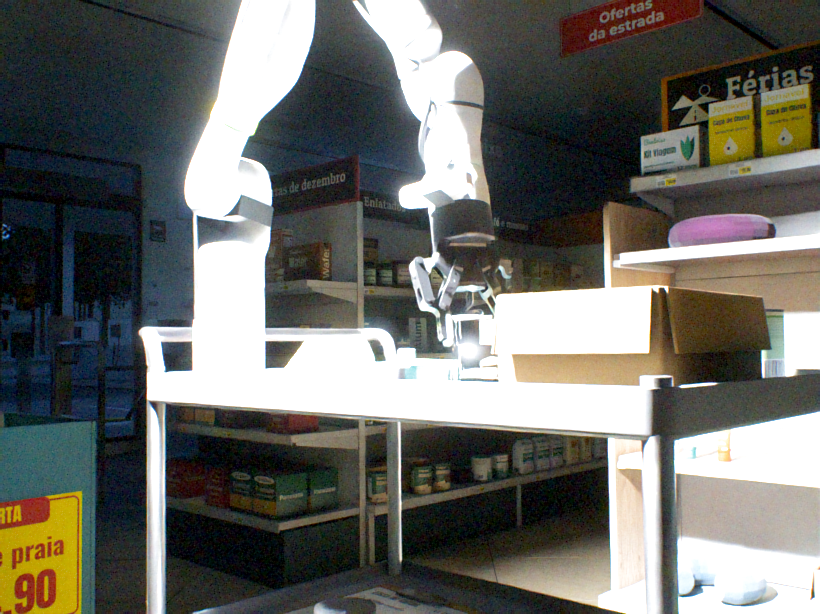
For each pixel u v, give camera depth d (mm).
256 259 1170
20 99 6018
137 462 6700
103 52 5087
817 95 2204
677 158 2225
